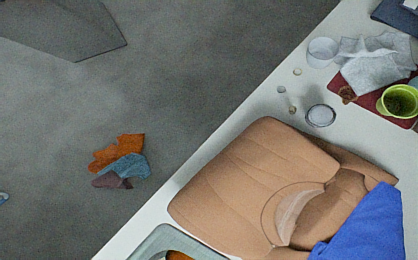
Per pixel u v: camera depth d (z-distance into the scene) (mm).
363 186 582
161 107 1500
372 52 635
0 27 1079
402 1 660
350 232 557
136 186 1397
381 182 575
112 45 1506
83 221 1342
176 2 1654
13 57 1502
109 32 1410
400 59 666
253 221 499
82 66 1519
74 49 1402
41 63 1506
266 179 500
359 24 692
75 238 1322
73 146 1419
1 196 1340
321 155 530
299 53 661
